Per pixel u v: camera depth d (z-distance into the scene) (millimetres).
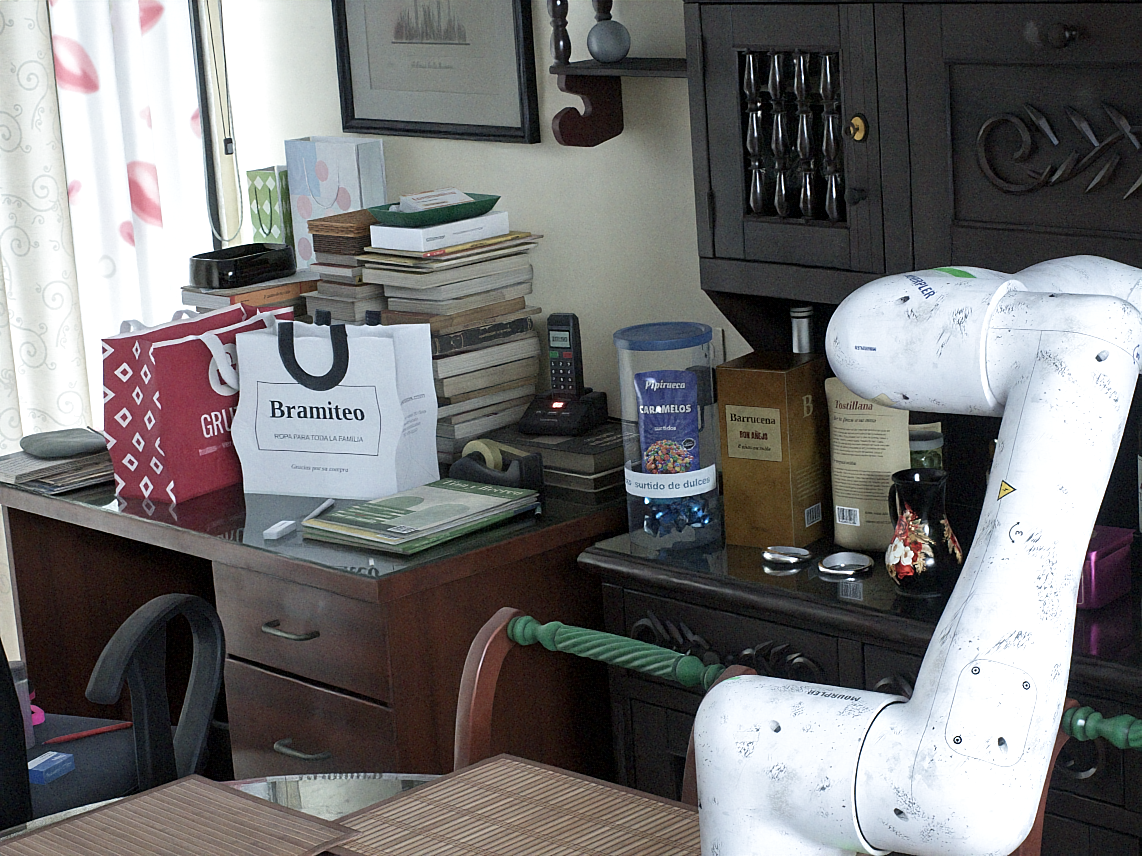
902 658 3219
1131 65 2970
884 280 2376
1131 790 2995
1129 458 3440
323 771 3794
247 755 3936
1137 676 2934
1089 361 2232
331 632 3707
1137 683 2929
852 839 2159
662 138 3996
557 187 4195
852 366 2356
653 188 4033
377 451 3974
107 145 4517
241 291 4343
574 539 3801
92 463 4257
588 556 3587
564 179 4179
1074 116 3041
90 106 4518
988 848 2103
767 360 3511
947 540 3239
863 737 2147
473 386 4168
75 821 2740
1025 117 3104
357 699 3696
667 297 4059
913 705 2158
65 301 4497
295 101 4662
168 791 2809
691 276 4011
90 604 4470
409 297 4148
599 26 3909
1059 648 2154
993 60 3114
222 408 4138
